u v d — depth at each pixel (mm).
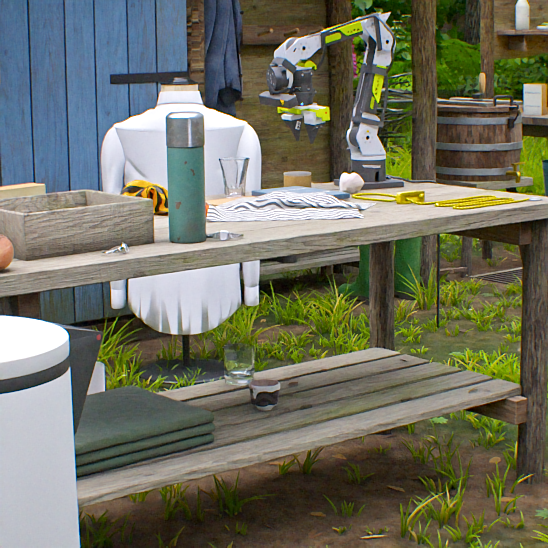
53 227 2513
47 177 4641
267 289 5995
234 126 4345
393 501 3280
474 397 3257
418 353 4775
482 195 3323
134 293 4452
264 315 5437
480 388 3339
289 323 5282
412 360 3633
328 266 6321
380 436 3810
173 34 4879
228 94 5795
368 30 3480
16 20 4480
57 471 2036
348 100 6220
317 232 2784
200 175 2648
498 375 4345
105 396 3050
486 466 3525
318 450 3689
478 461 3569
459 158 6196
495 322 5262
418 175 5833
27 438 1973
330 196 3252
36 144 4596
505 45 6957
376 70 3505
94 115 4723
